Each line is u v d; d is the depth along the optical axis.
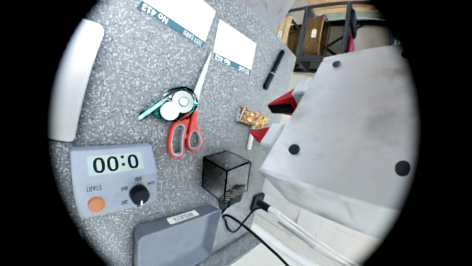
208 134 0.360
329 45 1.454
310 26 1.329
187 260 0.371
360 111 0.078
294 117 0.105
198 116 0.330
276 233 1.496
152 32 0.231
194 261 0.374
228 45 0.340
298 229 0.501
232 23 0.335
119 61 0.210
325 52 1.432
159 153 0.288
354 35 1.204
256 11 0.477
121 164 0.210
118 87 0.218
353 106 0.083
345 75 0.103
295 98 0.137
